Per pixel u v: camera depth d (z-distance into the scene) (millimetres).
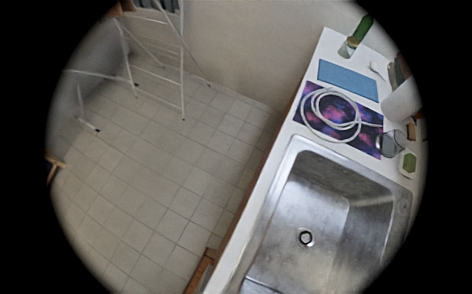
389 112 613
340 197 751
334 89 670
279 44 1072
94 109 1589
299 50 1045
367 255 507
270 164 540
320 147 568
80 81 1488
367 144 583
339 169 580
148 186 1358
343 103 642
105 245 1169
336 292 531
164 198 1332
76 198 1274
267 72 1332
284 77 1298
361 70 729
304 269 638
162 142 1501
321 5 750
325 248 670
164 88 1713
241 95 1728
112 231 1212
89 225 1209
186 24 1238
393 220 488
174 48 1548
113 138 1489
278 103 1595
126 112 1592
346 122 611
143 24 1407
